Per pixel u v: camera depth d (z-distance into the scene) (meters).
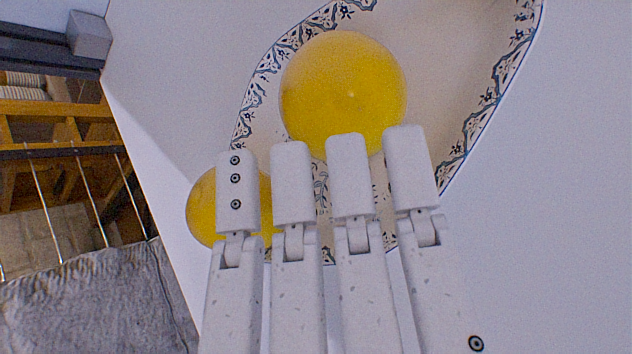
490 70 0.127
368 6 0.153
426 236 0.088
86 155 1.531
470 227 0.159
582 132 0.128
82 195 1.950
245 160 0.103
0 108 1.372
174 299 0.611
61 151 1.414
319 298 0.083
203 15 0.267
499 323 0.157
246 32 0.238
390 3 0.149
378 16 0.156
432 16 0.146
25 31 0.346
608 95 0.122
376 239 0.088
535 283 0.145
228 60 0.255
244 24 0.238
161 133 0.339
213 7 0.257
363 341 0.074
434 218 0.090
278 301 0.082
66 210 2.729
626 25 0.116
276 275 0.086
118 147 1.610
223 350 0.078
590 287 0.133
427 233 0.088
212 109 0.277
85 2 0.359
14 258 2.346
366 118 0.116
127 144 0.396
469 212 0.159
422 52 0.154
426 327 0.074
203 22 0.268
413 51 0.156
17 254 2.368
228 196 0.099
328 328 0.229
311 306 0.080
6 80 2.427
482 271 0.159
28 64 0.354
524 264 0.147
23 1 0.328
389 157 0.097
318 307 0.081
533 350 0.150
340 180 0.095
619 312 0.129
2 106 1.381
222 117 0.270
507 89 0.117
